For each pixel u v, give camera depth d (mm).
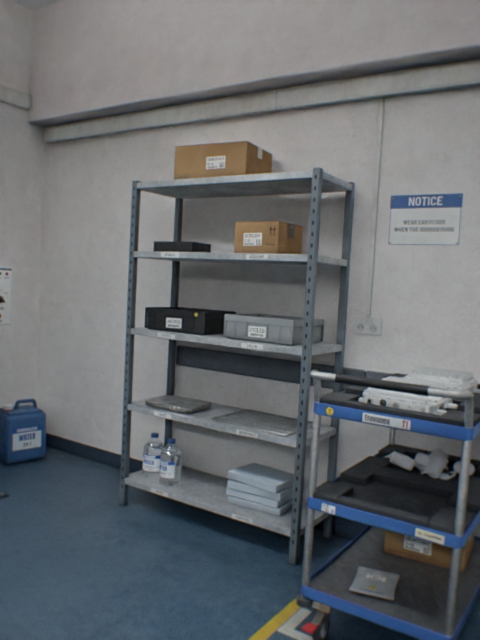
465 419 1751
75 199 4056
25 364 4256
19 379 4223
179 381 3579
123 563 2591
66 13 3847
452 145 2650
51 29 3934
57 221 4167
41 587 2344
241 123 3280
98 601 2269
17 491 3371
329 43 2809
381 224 2847
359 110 2892
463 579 2203
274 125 3163
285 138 3128
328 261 2689
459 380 2317
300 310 3106
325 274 3020
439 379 2346
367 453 2919
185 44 3297
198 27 3243
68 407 4154
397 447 2709
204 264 3450
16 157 4048
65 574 2461
